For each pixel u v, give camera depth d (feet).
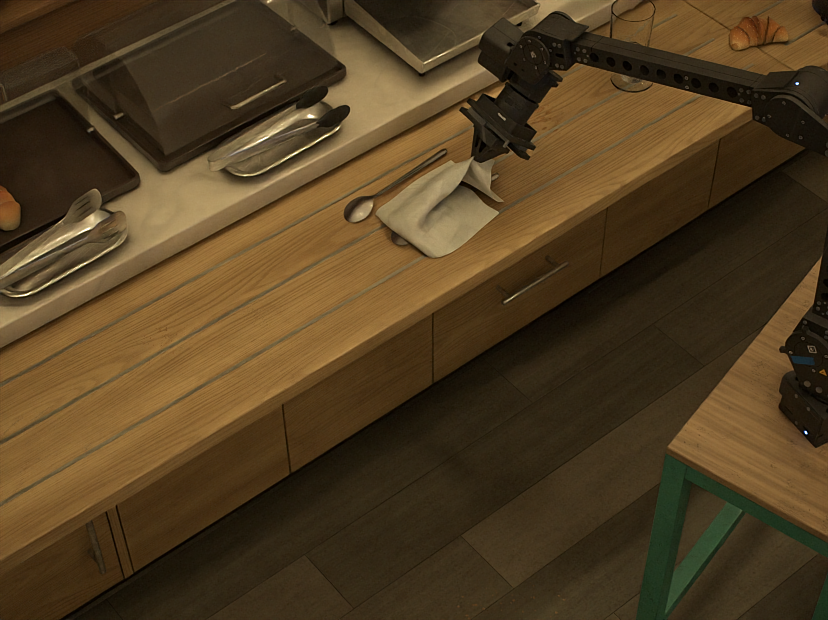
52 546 8.320
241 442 8.904
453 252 7.500
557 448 9.972
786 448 7.394
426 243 7.464
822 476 7.278
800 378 7.282
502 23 7.382
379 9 8.392
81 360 7.057
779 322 7.949
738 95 6.587
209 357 7.059
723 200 11.492
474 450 9.969
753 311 10.766
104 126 7.924
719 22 8.727
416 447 9.992
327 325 7.184
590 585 9.264
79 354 7.082
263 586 9.289
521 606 9.171
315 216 7.684
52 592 8.565
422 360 9.666
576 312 10.781
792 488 7.233
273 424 9.009
